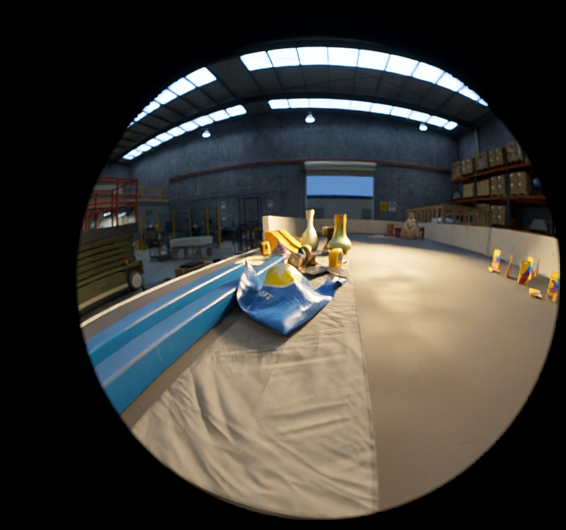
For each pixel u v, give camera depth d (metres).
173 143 12.490
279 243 1.086
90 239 2.113
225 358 0.287
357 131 11.862
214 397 0.209
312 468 0.135
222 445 0.148
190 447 0.136
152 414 0.159
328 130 11.975
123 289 3.042
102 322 0.329
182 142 12.478
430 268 0.912
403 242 2.191
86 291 2.074
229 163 12.910
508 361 0.238
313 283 0.670
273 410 0.201
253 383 0.241
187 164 12.989
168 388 0.207
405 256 1.238
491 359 0.255
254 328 0.382
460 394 0.203
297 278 0.515
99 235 2.328
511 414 0.142
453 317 0.415
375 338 0.352
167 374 0.233
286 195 13.352
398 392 0.225
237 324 0.395
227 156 12.770
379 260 1.085
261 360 0.289
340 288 0.622
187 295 0.428
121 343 0.233
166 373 0.234
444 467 0.115
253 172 13.030
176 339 0.268
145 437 0.125
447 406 0.190
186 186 13.469
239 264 0.723
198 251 6.670
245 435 0.164
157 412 0.165
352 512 0.089
